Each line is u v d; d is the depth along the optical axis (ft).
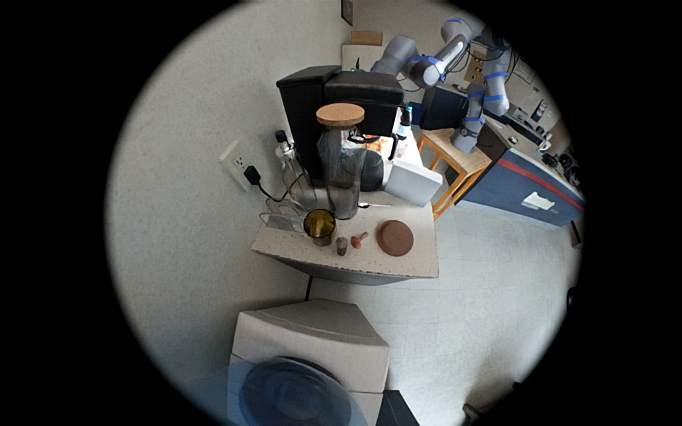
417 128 7.806
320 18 1.237
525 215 4.112
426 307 3.357
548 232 4.075
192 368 0.429
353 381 0.581
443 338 2.864
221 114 0.679
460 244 4.192
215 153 0.739
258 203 1.349
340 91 0.686
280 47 0.897
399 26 3.661
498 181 3.285
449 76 5.300
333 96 0.718
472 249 4.075
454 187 2.291
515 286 3.205
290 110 0.818
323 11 1.191
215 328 0.760
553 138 5.050
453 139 2.217
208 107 0.562
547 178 2.249
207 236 0.776
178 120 0.411
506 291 3.195
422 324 3.139
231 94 0.686
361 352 0.676
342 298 3.597
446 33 0.637
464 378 2.097
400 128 1.888
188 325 0.532
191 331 0.541
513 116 4.599
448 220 4.647
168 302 0.435
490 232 4.341
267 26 0.599
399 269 1.166
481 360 2.266
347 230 1.350
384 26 3.830
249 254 1.272
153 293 0.355
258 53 0.709
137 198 0.297
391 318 3.292
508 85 3.902
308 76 0.620
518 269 3.487
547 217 3.604
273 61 0.918
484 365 2.147
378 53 2.767
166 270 0.460
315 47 1.534
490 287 3.373
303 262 1.221
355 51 2.809
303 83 0.652
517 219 4.522
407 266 1.175
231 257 1.025
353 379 0.588
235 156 0.871
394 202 1.492
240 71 0.656
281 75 1.124
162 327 0.349
